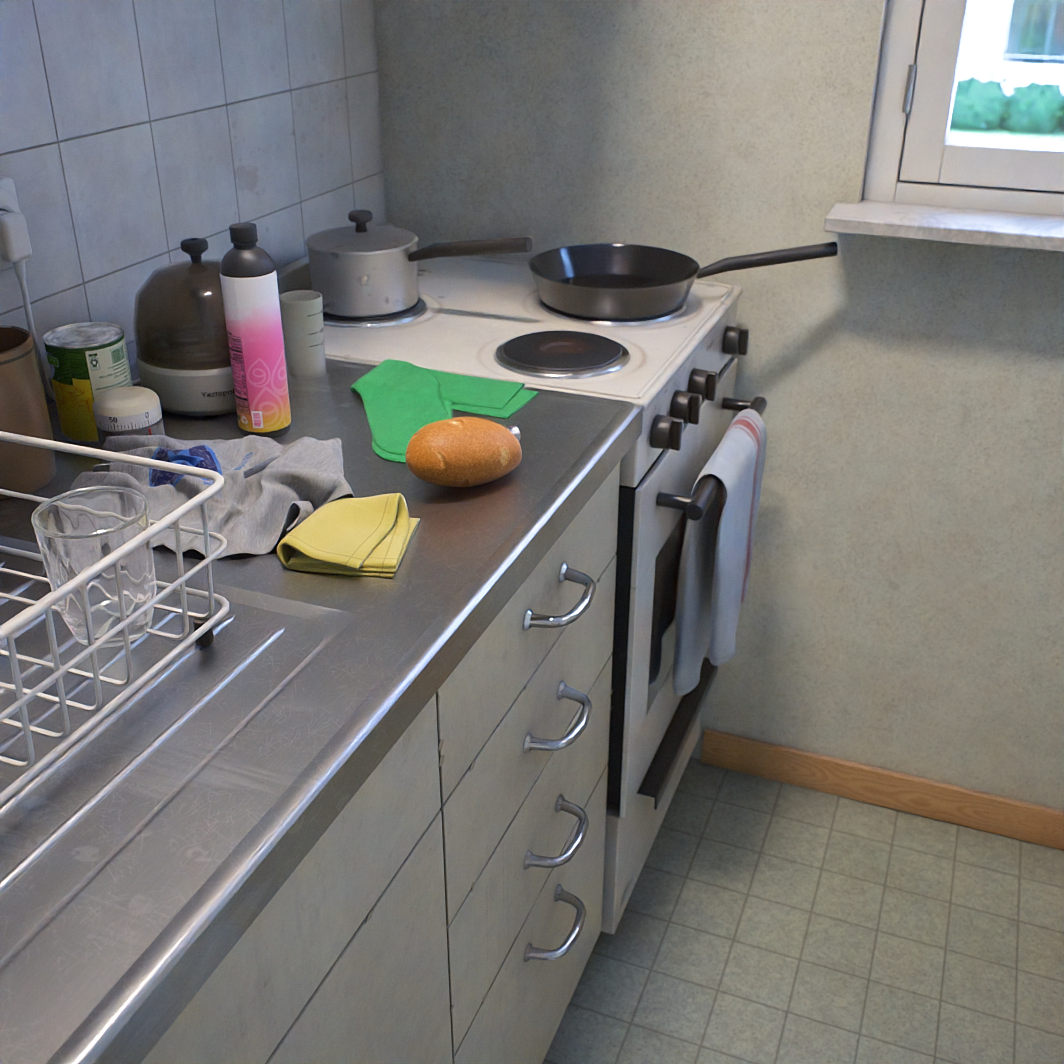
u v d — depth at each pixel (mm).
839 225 1537
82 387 1139
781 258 1582
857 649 1915
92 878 638
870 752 1993
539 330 1500
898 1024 1622
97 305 1305
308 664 821
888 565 1830
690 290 1574
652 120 1667
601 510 1265
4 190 1129
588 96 1685
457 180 1817
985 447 1694
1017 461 1685
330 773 717
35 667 825
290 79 1576
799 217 1650
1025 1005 1650
